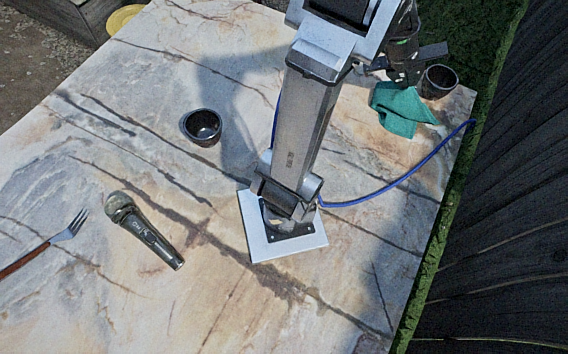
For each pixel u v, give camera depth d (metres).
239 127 0.711
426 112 0.742
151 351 0.520
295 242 0.593
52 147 0.672
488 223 1.049
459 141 0.716
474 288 0.934
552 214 0.768
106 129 0.695
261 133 0.706
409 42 0.537
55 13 1.684
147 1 1.856
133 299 0.552
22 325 0.530
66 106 0.717
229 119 0.719
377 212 0.637
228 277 0.574
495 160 1.252
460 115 0.748
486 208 1.119
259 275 0.577
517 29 1.889
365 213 0.635
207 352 0.523
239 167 0.668
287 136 0.378
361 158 0.689
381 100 0.723
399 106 0.713
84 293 0.553
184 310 0.548
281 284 0.572
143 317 0.541
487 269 0.917
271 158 0.438
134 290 0.559
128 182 0.645
